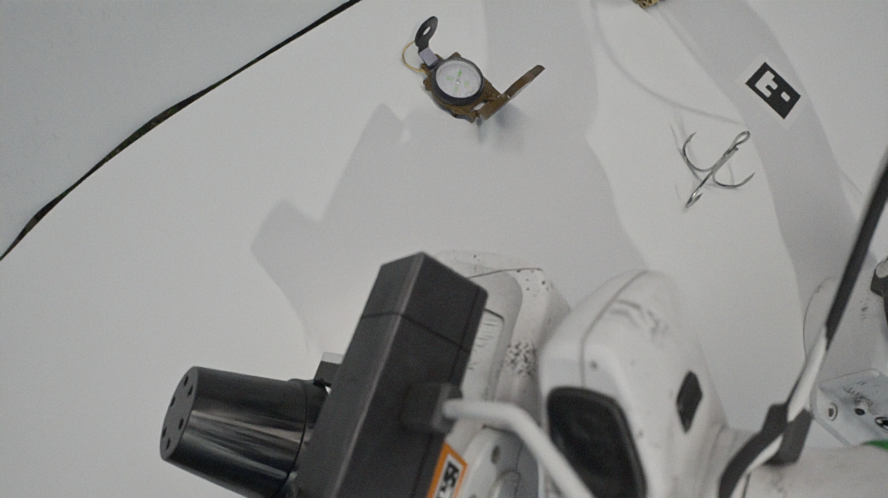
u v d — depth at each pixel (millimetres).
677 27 585
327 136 493
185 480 378
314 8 526
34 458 363
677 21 589
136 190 456
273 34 512
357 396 147
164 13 401
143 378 401
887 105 597
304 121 496
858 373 386
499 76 536
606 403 122
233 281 435
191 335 417
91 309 415
